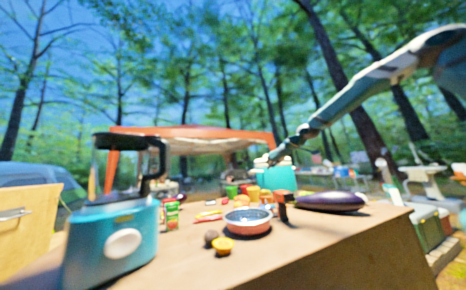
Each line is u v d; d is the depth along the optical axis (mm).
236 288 261
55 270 338
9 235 483
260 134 3194
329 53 6667
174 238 457
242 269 297
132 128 2245
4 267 467
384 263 443
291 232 441
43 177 4946
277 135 9999
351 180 5880
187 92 12381
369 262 421
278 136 9976
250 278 275
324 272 356
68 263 267
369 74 385
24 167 4931
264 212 540
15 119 8322
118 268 293
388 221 485
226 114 13789
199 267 313
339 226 458
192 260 339
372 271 416
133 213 333
